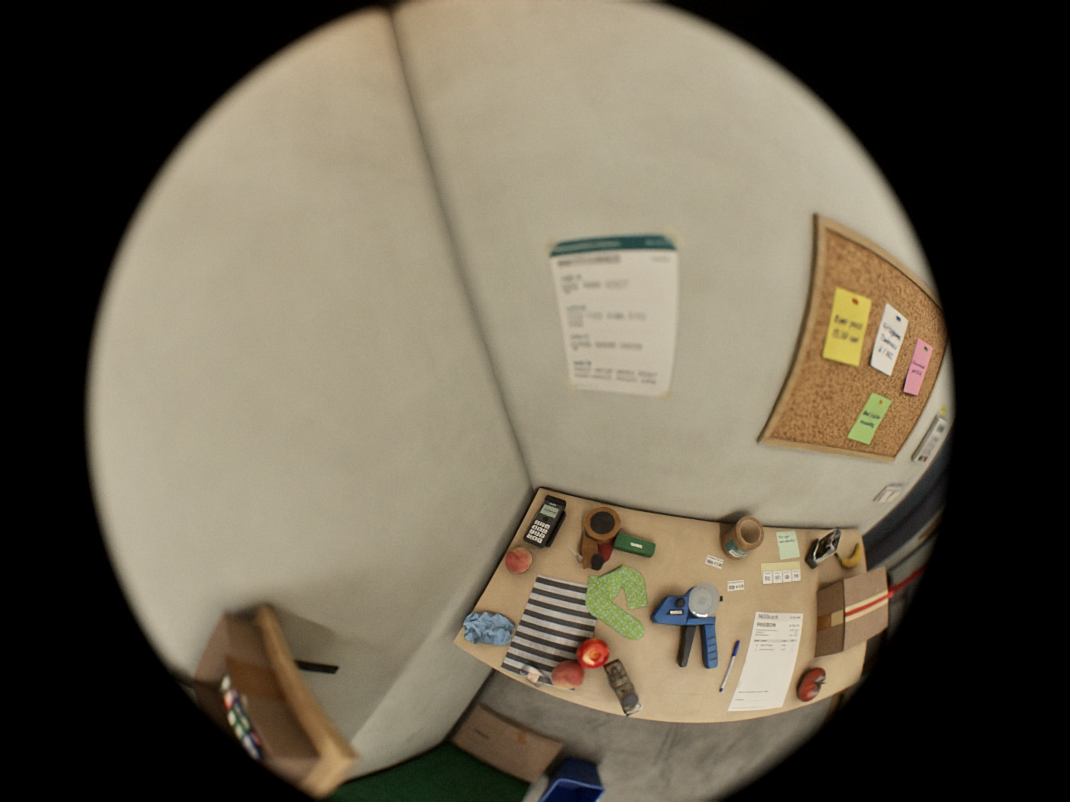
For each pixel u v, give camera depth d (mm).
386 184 217
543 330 439
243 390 137
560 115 150
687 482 507
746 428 337
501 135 199
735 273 206
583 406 518
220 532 95
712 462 430
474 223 337
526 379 544
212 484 97
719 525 514
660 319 318
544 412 588
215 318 89
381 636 290
